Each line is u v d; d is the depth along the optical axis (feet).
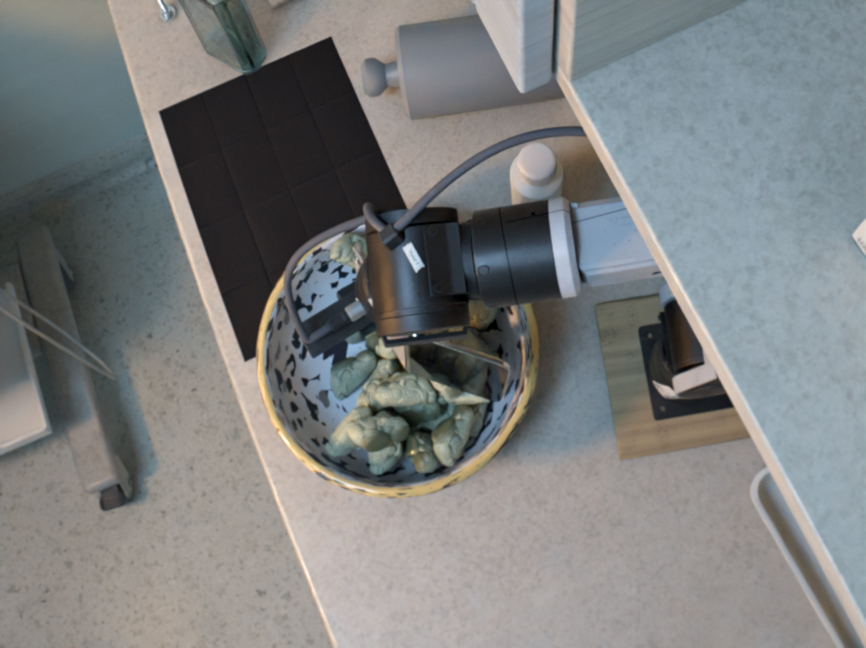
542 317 3.321
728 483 3.056
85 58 5.666
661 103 1.615
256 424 3.167
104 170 6.659
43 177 6.400
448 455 2.924
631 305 3.303
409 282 1.947
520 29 1.505
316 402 3.157
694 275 1.483
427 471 2.927
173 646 5.364
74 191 6.667
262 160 3.598
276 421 2.920
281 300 3.113
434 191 1.945
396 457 2.965
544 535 2.997
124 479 5.629
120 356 6.176
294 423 3.010
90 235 6.557
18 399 5.230
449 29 3.477
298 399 3.114
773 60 1.646
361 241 3.171
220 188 3.550
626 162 1.569
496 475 3.086
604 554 2.966
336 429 2.965
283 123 3.664
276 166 3.587
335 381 3.153
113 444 5.917
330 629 2.872
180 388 6.083
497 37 1.672
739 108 1.608
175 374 6.124
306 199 3.527
